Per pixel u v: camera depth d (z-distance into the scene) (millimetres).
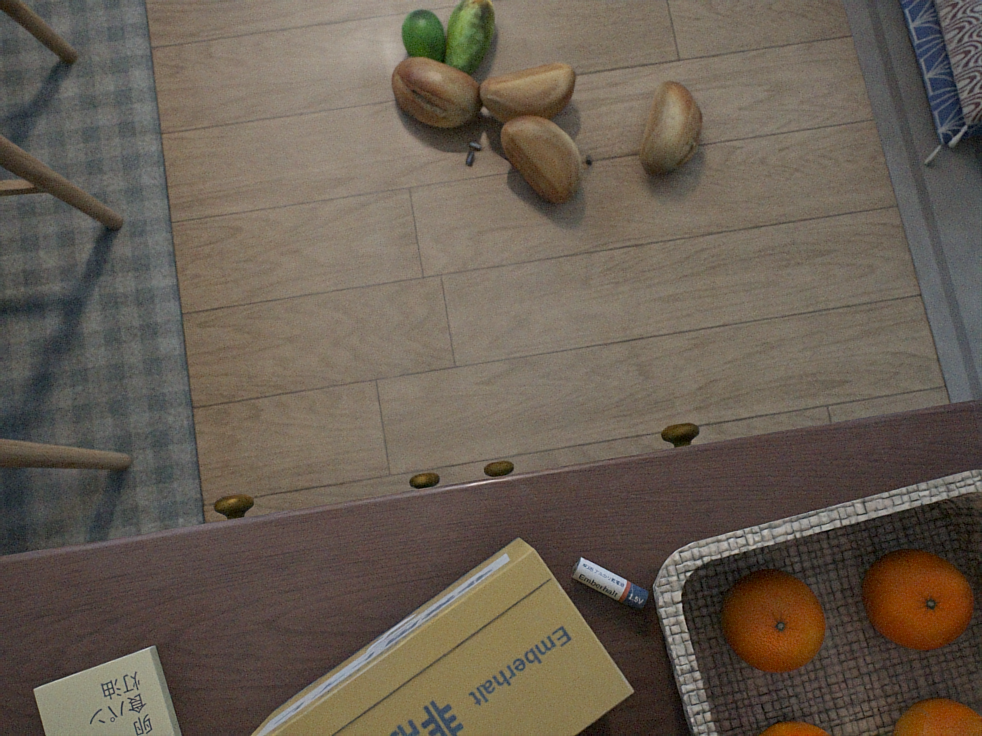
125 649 582
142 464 1366
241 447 1377
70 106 1449
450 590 544
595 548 598
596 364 1408
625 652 589
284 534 595
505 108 1379
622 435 1392
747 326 1422
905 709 583
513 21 1491
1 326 1393
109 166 1435
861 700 583
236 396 1389
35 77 1455
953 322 1426
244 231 1428
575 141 1462
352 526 597
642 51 1488
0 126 1442
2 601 585
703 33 1495
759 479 607
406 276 1423
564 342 1412
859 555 597
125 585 589
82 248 1415
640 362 1410
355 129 1458
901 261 1443
